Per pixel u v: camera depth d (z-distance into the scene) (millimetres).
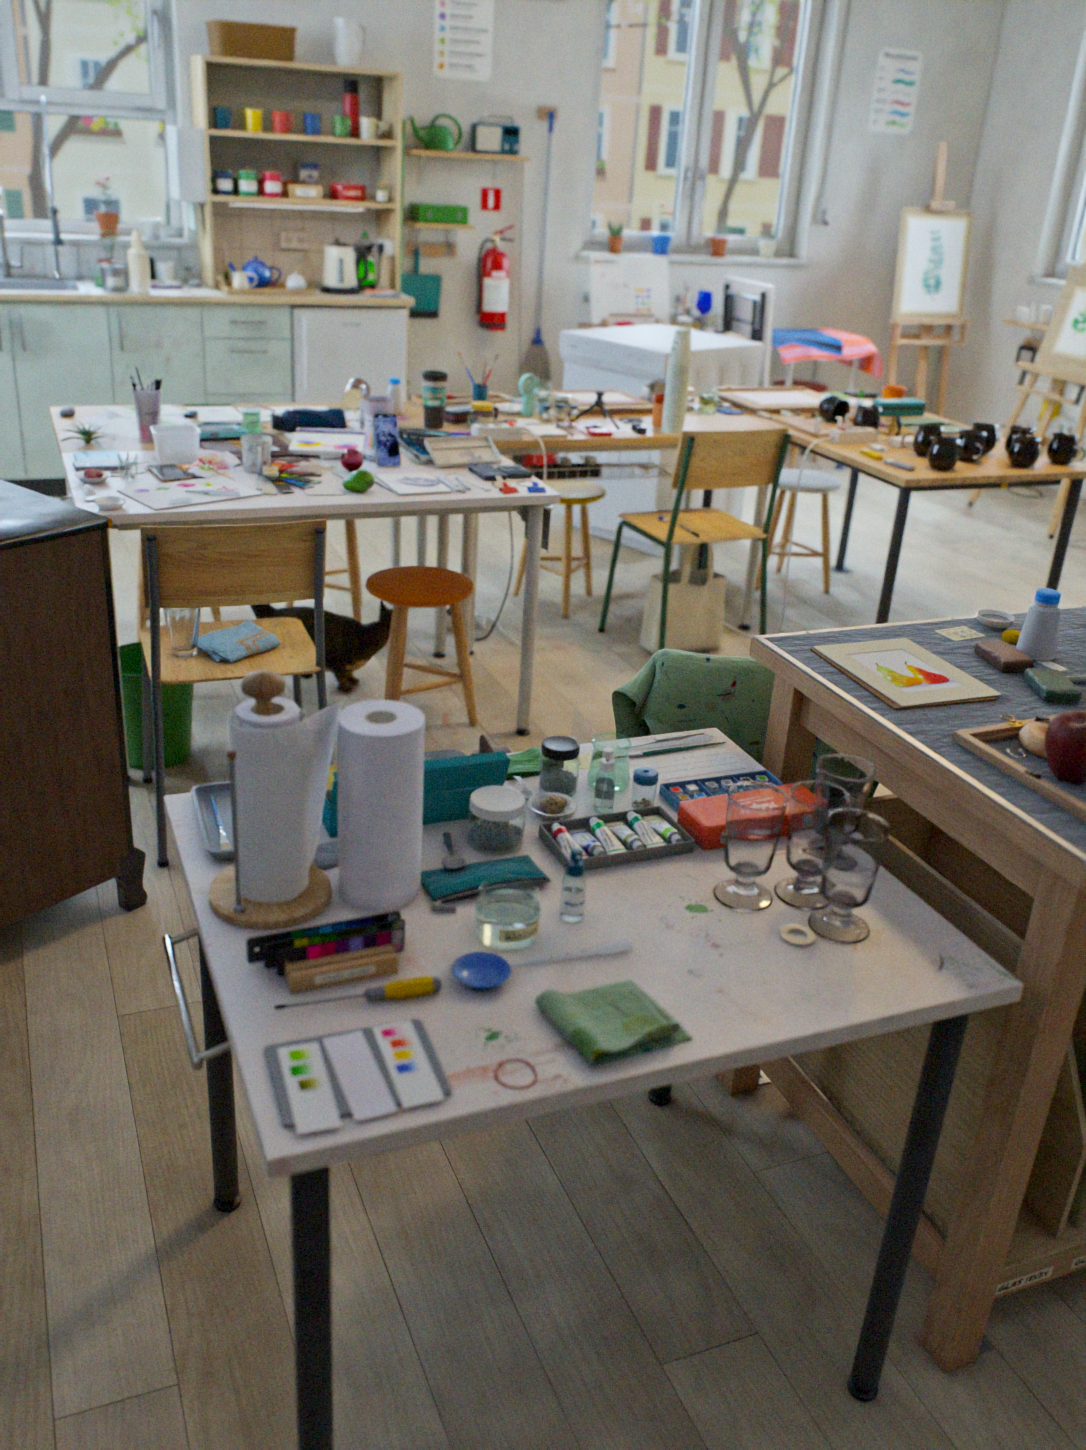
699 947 1544
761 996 1462
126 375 5660
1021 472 4092
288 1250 2011
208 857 1663
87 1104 2279
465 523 4048
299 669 2985
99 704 2599
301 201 5851
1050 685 1907
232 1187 2059
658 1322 1930
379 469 3602
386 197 6020
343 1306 1922
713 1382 1842
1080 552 6018
